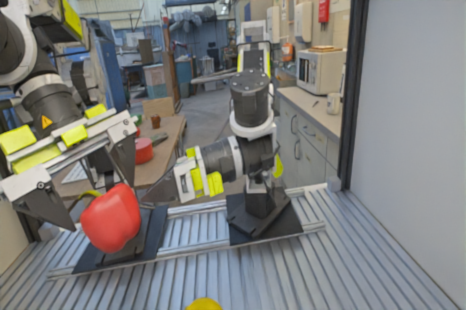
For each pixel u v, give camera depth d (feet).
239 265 2.077
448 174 1.608
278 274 1.977
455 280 1.624
